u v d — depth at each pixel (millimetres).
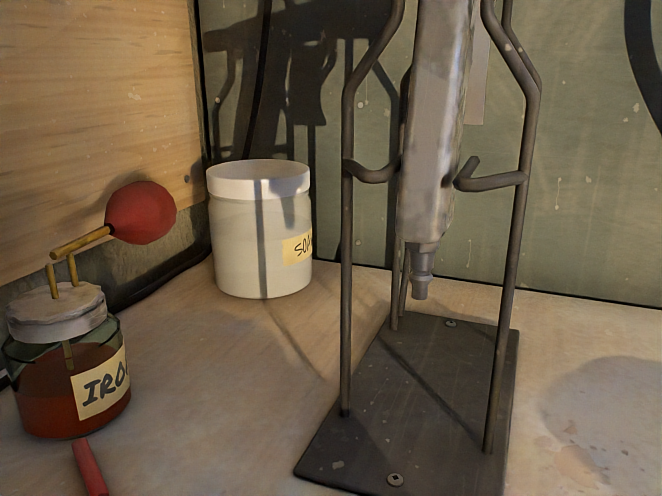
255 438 283
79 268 429
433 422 289
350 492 248
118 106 425
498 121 433
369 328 396
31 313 262
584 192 427
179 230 547
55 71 366
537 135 426
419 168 215
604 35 386
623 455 270
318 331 392
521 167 213
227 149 539
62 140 379
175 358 357
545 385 328
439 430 283
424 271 236
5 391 322
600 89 399
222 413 302
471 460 262
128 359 356
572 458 268
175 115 493
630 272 435
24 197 356
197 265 515
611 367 347
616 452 272
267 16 458
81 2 379
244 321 407
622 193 417
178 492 248
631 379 334
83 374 270
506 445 272
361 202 504
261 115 512
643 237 422
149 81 455
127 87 432
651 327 397
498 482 248
